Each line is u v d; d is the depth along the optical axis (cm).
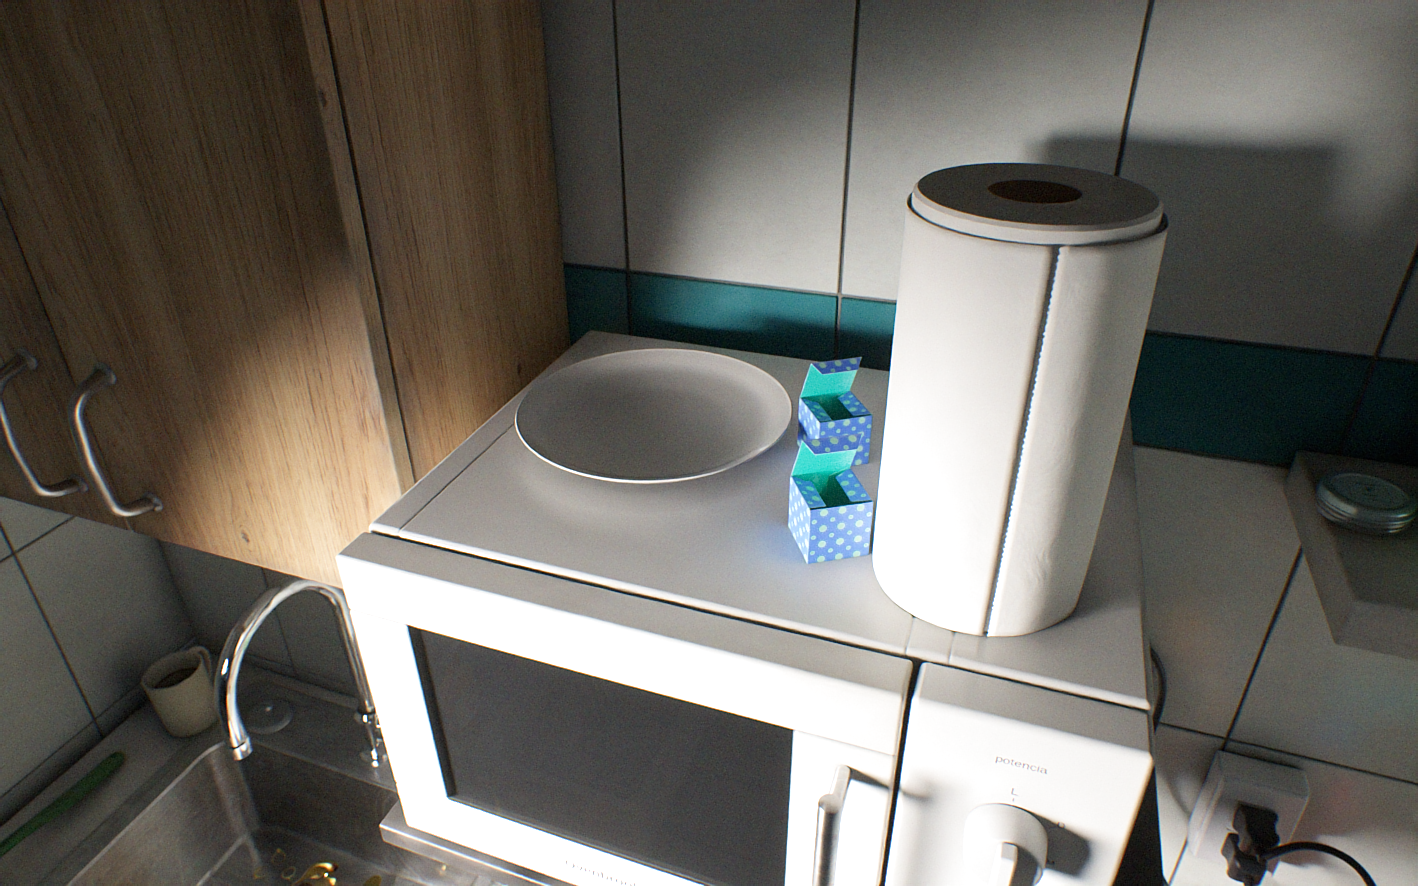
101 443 80.0
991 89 67.3
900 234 74.9
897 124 70.9
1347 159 61.6
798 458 53.7
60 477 85.0
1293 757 84.8
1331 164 62.1
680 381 72.7
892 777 47.7
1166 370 72.4
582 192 83.4
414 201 64.7
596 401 70.4
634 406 69.7
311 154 57.0
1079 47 64.1
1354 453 70.3
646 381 72.9
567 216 85.1
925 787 47.1
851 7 68.1
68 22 58.9
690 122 76.7
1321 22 58.7
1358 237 63.5
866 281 77.8
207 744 128.7
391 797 122.5
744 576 52.9
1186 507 77.1
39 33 60.3
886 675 46.1
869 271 77.3
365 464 68.8
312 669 137.3
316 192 58.3
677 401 70.3
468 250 72.0
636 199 81.8
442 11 64.2
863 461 63.0
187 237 64.3
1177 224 67.2
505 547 55.7
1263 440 72.3
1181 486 76.4
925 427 44.5
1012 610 47.1
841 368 60.8
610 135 79.8
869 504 52.5
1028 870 44.2
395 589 55.0
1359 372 67.5
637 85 76.8
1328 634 77.9
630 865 60.0
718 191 78.7
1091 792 43.4
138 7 56.4
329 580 77.4
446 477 62.7
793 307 81.4
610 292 87.3
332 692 137.3
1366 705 79.8
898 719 45.6
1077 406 41.4
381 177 61.0
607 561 54.3
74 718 127.5
